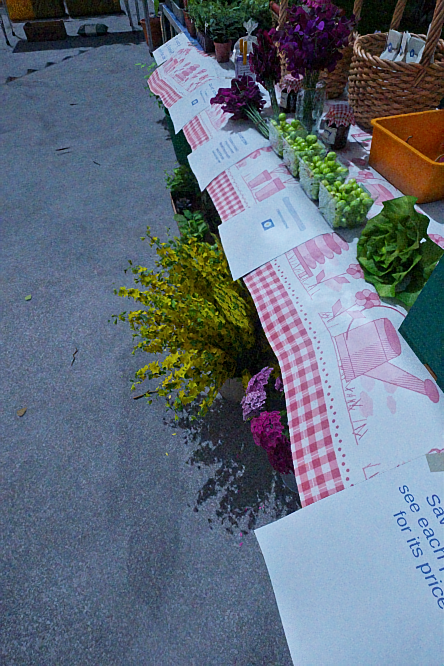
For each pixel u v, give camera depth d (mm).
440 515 444
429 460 475
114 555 987
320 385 599
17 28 5383
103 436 1209
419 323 531
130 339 1476
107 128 2873
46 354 1435
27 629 888
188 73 1592
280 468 745
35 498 1086
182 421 1239
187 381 1341
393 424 519
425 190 794
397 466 492
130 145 2661
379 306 626
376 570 451
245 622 889
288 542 532
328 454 549
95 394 1313
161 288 1045
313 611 482
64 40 4820
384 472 496
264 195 913
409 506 464
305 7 1513
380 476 496
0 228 2005
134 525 1034
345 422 555
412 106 994
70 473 1132
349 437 543
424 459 479
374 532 469
